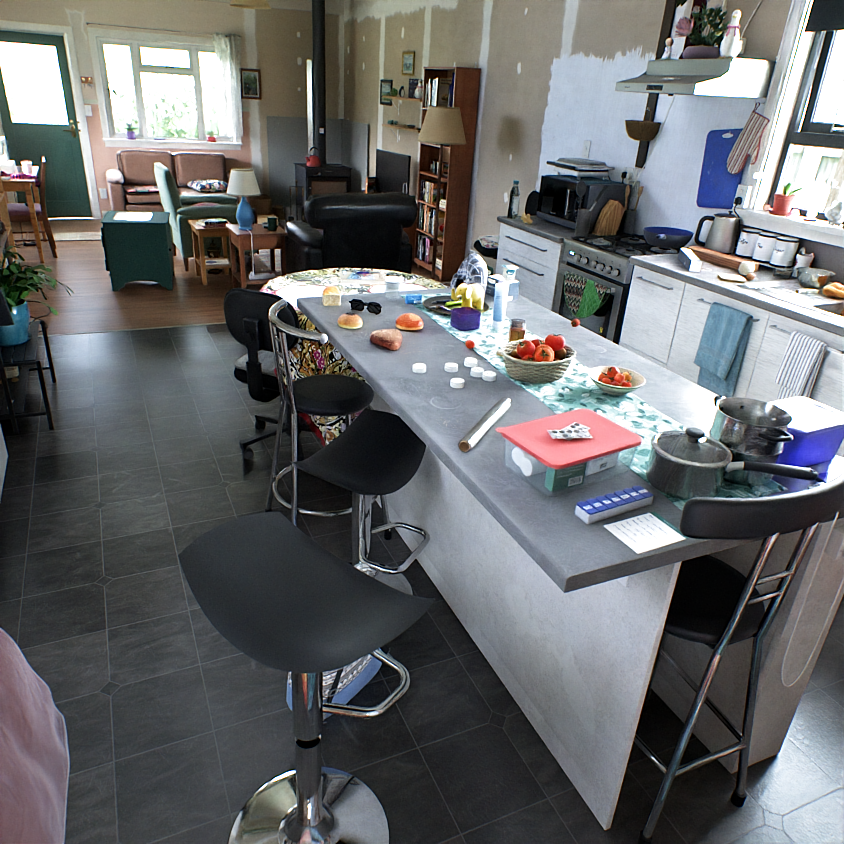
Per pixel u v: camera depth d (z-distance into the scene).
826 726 2.116
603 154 4.719
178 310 5.459
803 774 1.961
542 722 1.989
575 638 1.773
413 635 2.360
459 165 6.259
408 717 2.054
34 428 3.561
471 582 2.298
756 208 3.710
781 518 1.350
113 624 2.336
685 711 2.074
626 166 4.533
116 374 4.247
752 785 1.919
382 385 2.000
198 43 8.238
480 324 2.567
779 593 1.509
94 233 7.779
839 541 1.586
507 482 1.536
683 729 1.622
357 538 2.383
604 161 4.718
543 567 1.312
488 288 2.940
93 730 1.963
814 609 1.732
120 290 5.863
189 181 8.467
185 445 3.482
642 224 4.468
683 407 1.967
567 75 4.957
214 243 6.423
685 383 2.136
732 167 3.728
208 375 4.310
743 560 1.795
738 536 1.351
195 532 2.825
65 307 5.368
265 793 1.799
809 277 3.196
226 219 6.468
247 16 8.339
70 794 1.790
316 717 1.492
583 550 1.321
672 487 1.504
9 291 3.468
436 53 6.685
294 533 1.543
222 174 8.593
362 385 2.677
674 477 1.494
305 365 3.077
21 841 0.906
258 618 1.308
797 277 3.265
